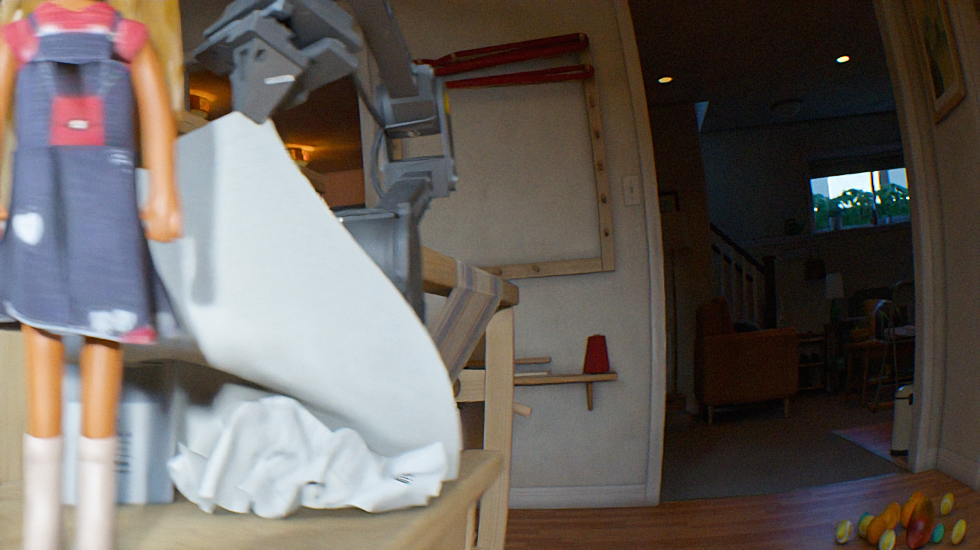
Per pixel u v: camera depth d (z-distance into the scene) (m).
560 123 2.782
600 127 2.638
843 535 1.230
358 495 0.392
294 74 0.509
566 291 2.706
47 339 0.318
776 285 4.965
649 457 2.360
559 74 2.719
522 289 2.831
